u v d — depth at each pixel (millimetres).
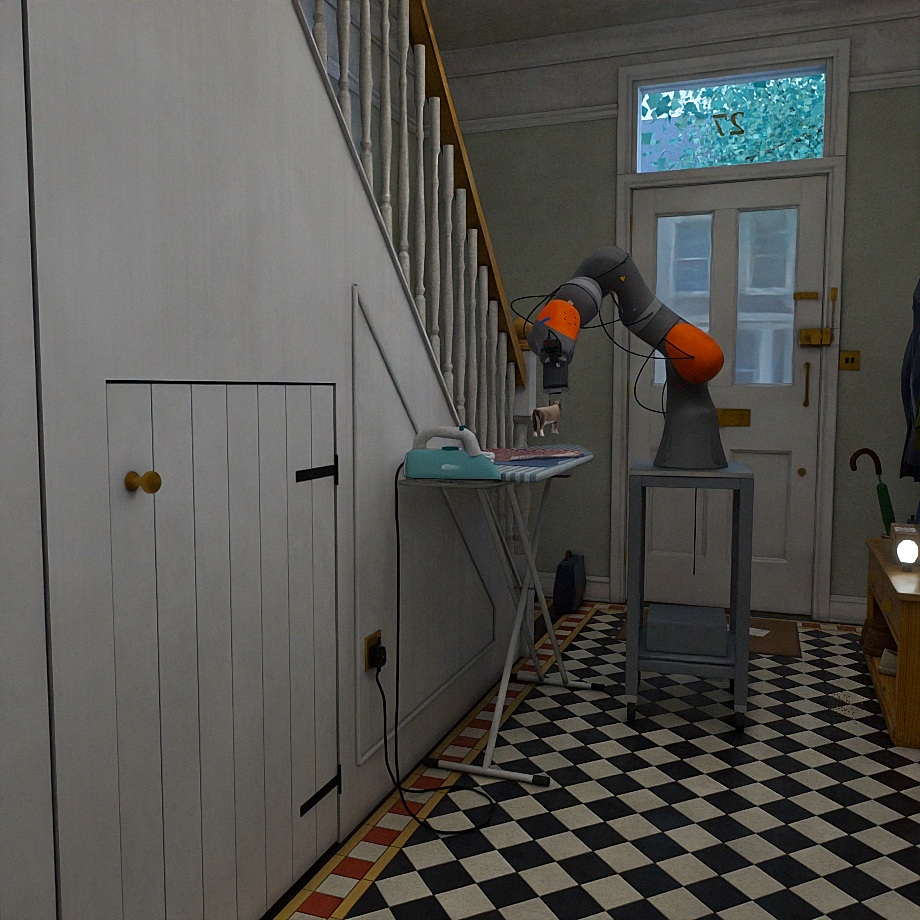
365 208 2078
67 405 1225
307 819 1912
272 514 1741
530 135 4361
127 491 1350
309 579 1888
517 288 4446
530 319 4435
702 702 2985
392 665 2308
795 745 2626
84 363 1253
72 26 1213
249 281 1634
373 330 2124
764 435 4081
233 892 1653
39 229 1170
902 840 2074
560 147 4313
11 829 1161
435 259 2538
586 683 3110
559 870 1942
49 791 1221
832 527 4008
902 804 2254
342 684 2041
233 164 1576
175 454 1455
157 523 1417
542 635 3791
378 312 2162
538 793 2311
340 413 1991
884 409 3894
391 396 2250
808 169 3915
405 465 2095
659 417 4245
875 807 2238
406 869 1945
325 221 1898
